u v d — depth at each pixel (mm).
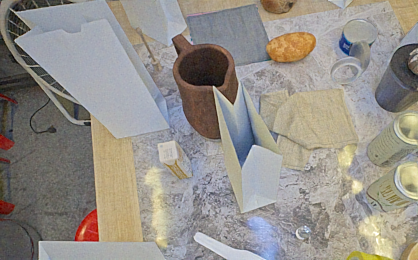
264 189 449
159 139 559
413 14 663
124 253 376
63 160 1350
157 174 536
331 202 522
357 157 550
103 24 341
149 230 504
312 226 508
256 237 502
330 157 550
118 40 365
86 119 1386
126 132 546
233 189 525
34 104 1443
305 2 672
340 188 531
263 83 601
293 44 567
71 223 1258
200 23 648
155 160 545
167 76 605
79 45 355
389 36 642
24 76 1495
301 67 614
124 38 405
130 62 401
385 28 649
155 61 584
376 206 504
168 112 578
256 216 513
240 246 497
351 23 605
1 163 1343
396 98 529
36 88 1472
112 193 525
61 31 332
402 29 649
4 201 1233
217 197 523
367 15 661
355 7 668
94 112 472
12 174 1327
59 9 344
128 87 441
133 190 527
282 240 500
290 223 510
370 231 506
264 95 582
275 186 410
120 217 511
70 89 413
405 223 511
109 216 512
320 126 567
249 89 596
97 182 531
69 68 380
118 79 422
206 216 512
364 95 594
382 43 636
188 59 426
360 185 533
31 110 1432
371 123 573
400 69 497
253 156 313
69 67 378
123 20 652
